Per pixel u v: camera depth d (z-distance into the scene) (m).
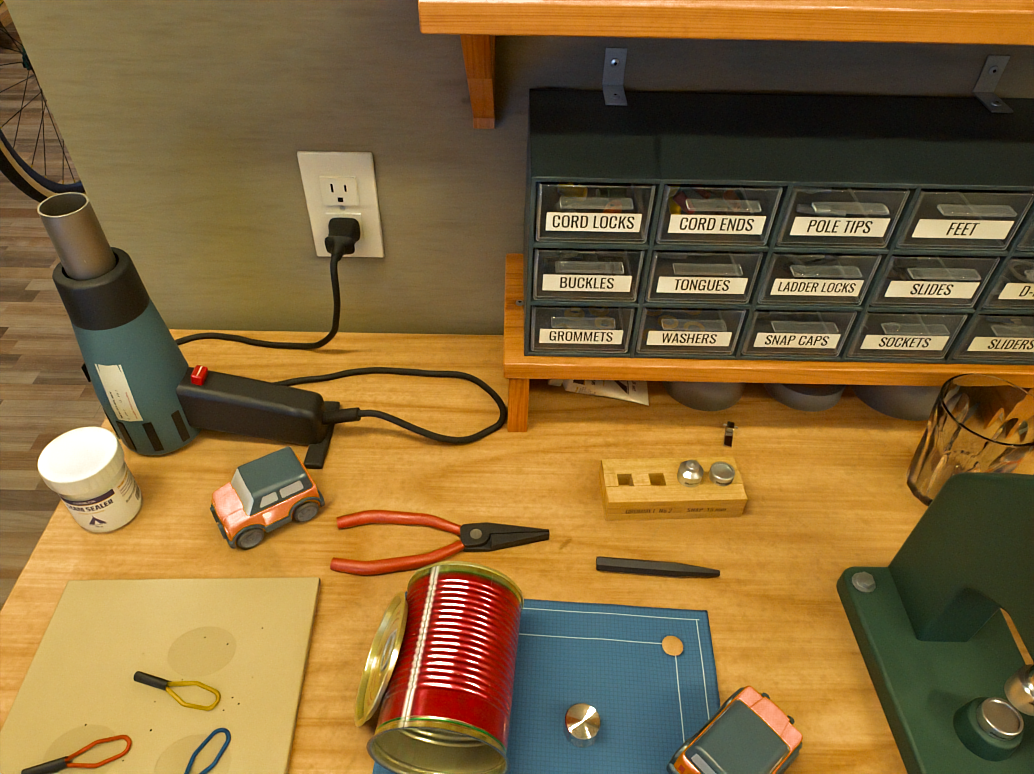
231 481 0.626
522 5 0.413
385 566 0.601
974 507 0.482
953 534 0.504
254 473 0.613
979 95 0.635
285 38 0.620
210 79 0.644
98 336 0.594
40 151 2.987
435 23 0.420
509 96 0.651
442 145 0.684
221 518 0.607
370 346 0.808
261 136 0.680
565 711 0.529
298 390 0.686
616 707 0.531
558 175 0.531
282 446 0.704
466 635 0.478
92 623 0.565
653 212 0.551
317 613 0.582
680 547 0.629
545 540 0.633
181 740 0.505
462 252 0.766
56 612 0.571
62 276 0.572
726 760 0.456
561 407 0.745
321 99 0.655
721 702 0.536
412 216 0.737
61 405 1.981
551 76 0.639
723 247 0.569
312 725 0.521
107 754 0.498
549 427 0.726
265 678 0.536
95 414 1.960
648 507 0.636
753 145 0.568
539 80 0.641
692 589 0.601
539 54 0.626
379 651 0.542
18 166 1.724
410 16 0.606
